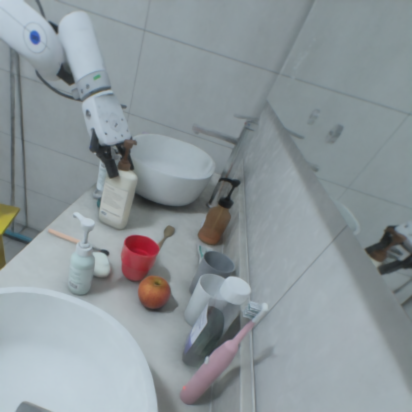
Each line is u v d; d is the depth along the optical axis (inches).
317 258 13.94
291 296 15.05
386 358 8.36
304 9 38.78
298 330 13.25
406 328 8.11
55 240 26.76
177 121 51.63
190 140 53.07
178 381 19.00
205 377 15.54
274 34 41.08
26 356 16.62
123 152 27.37
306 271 14.50
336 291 11.62
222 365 14.41
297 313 13.87
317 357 11.26
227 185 37.71
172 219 35.11
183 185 32.94
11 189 65.80
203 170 41.41
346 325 10.38
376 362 8.62
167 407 17.51
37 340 16.81
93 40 22.21
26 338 16.63
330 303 11.71
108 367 15.79
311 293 13.33
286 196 21.27
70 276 21.32
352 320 10.18
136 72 48.59
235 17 41.08
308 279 14.03
